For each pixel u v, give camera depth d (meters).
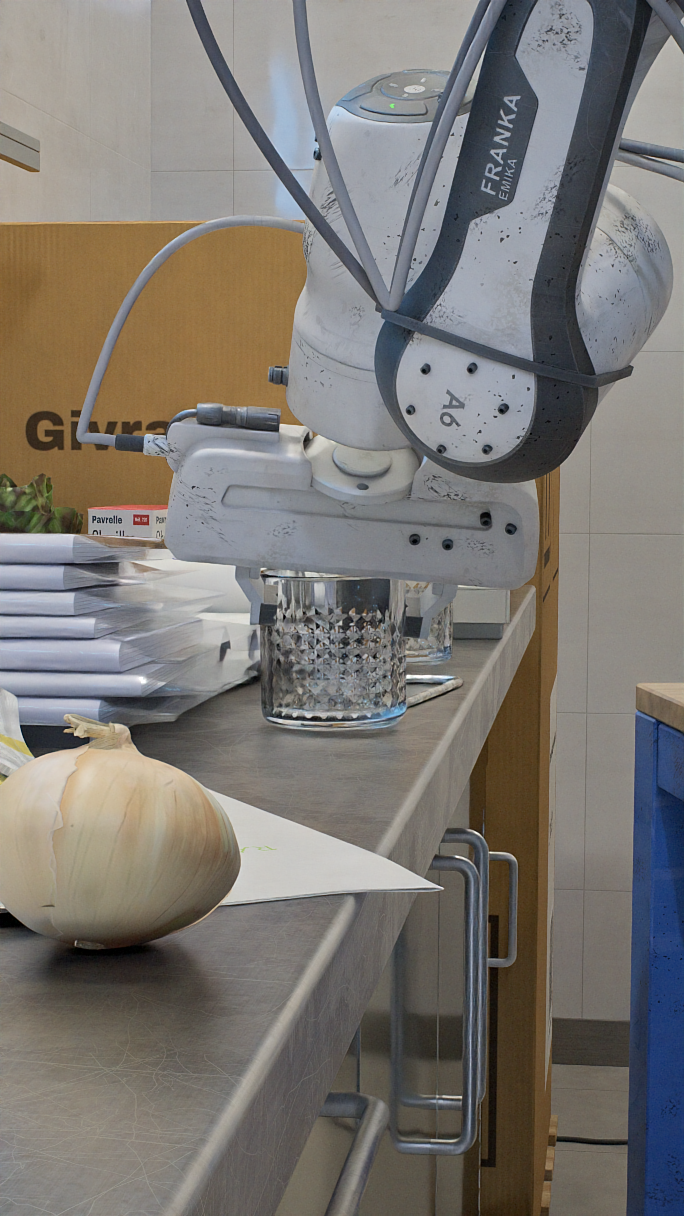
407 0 3.460
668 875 1.183
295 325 1.054
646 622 3.495
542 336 0.892
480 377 0.901
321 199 0.997
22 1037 0.581
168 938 0.695
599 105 0.843
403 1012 1.252
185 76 3.518
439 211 0.980
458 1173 1.730
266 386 2.380
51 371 2.411
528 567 1.133
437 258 0.899
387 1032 1.165
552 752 2.842
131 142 3.394
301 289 2.366
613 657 3.507
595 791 3.530
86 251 2.394
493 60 0.854
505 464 0.925
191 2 0.859
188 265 2.380
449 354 0.903
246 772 1.034
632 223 0.982
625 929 3.543
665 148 0.962
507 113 0.858
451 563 1.133
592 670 3.513
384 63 3.473
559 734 3.530
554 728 2.914
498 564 1.134
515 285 0.885
